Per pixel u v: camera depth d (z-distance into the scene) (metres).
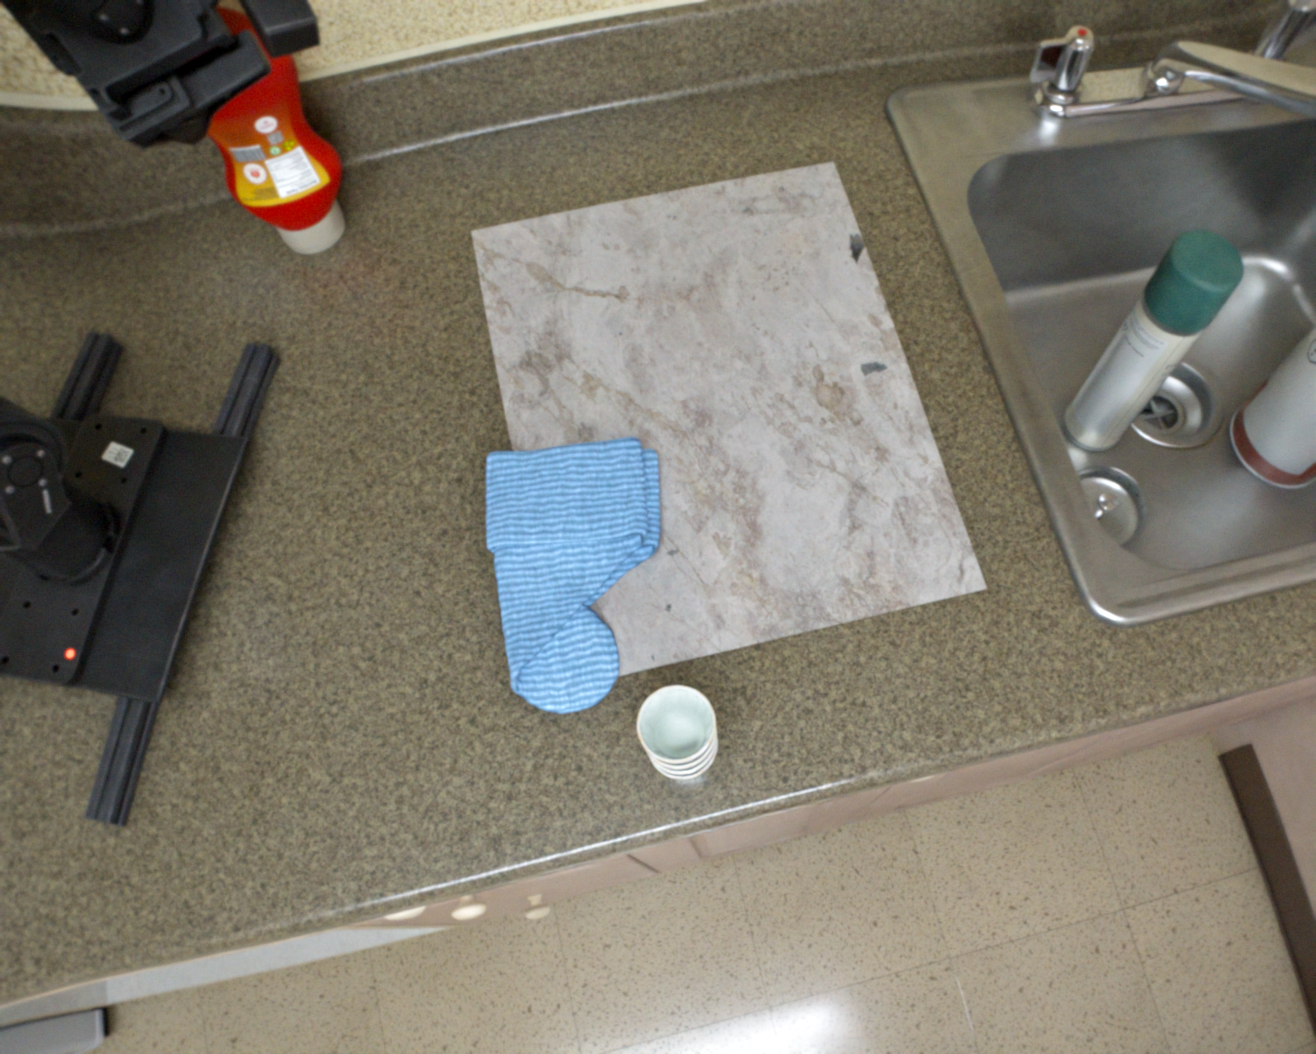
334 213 0.668
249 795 0.555
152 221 0.696
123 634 0.558
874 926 1.419
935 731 0.575
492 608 0.596
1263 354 0.872
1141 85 0.728
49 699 0.571
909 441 0.636
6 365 0.651
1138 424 0.844
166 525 0.582
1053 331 0.874
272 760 0.562
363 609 0.594
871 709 0.579
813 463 0.630
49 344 0.658
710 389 0.647
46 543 0.514
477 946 1.400
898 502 0.621
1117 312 0.882
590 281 0.674
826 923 1.419
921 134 0.721
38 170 0.649
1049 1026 1.377
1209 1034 1.374
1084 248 0.850
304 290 0.673
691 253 0.683
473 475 0.626
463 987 1.381
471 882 0.543
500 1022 1.367
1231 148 0.758
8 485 0.463
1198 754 1.512
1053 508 0.618
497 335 0.658
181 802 0.553
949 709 0.580
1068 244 0.839
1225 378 0.862
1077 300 0.884
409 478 0.624
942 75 0.752
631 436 0.634
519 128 0.725
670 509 0.617
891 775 0.567
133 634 0.559
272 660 0.582
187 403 0.641
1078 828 1.471
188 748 0.563
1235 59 0.634
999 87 0.742
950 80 0.742
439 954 1.395
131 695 0.546
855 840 1.459
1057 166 0.741
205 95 0.486
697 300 0.670
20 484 0.469
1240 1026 1.378
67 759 0.559
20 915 0.528
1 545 0.503
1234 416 0.844
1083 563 0.605
